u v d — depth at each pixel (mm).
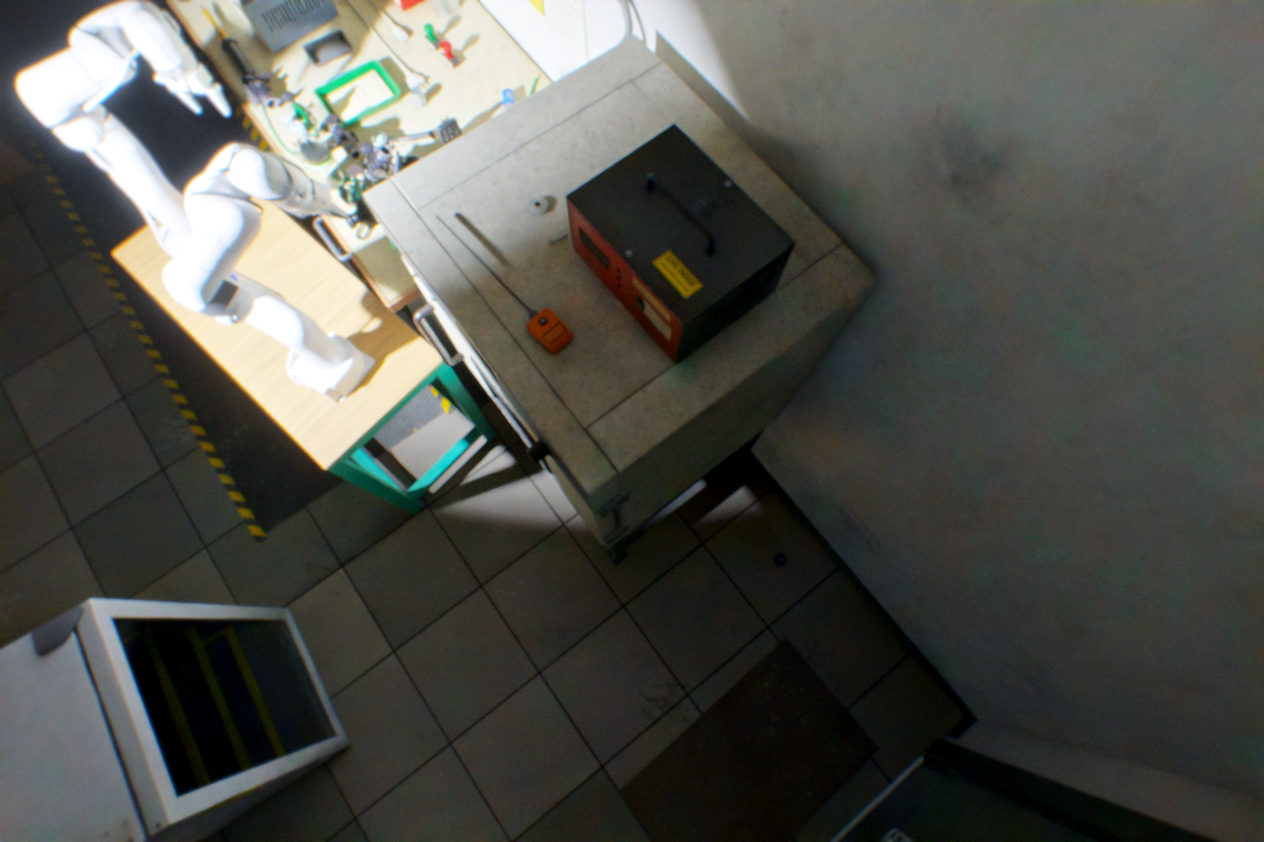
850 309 1093
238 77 1756
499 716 2071
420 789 2008
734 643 2137
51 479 2312
